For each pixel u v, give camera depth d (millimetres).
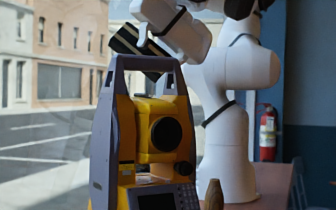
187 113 852
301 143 4581
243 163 1293
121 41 998
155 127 778
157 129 802
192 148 854
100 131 802
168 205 791
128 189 763
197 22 1053
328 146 4525
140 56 827
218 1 1129
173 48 1063
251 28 1416
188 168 811
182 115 847
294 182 3555
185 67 1311
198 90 1311
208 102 1296
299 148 4586
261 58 1260
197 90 1315
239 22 1422
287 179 1647
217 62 1282
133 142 792
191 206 810
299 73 4573
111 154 773
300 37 4564
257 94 4371
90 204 866
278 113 4331
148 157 782
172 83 882
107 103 794
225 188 1274
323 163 4538
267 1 1481
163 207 785
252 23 1441
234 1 1114
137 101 809
